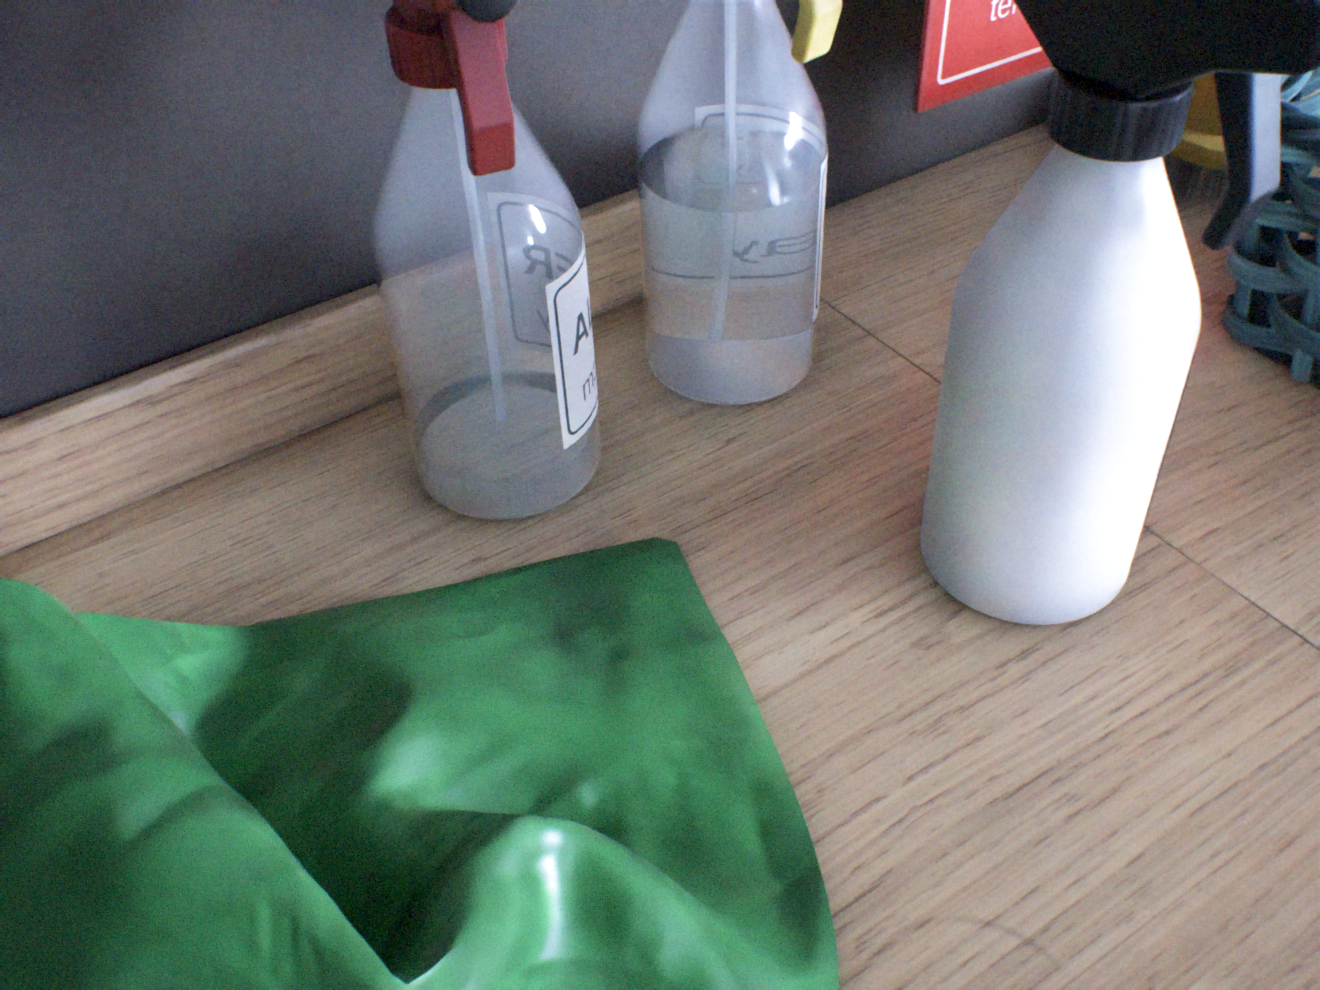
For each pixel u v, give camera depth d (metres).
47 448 0.462
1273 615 0.433
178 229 0.459
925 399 0.526
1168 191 0.353
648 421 0.522
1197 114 0.605
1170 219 0.354
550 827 0.327
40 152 0.419
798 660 0.426
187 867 0.288
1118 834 0.373
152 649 0.393
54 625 0.338
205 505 0.494
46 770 0.305
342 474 0.504
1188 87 0.330
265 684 0.411
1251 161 0.315
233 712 0.403
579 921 0.327
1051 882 0.363
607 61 0.523
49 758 0.307
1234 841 0.370
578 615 0.435
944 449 0.415
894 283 0.590
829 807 0.384
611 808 0.375
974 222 0.626
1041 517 0.398
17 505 0.468
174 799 0.301
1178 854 0.368
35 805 0.302
